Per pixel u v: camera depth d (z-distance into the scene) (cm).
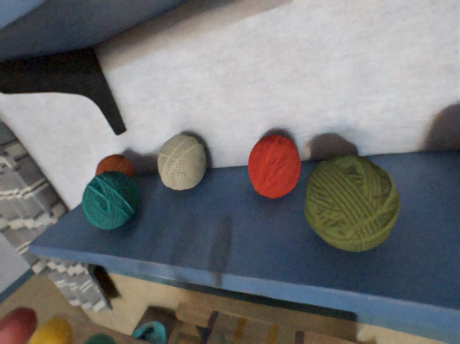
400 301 18.7
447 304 17.6
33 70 37.5
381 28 29.2
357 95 33.4
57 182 75.5
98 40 41.7
